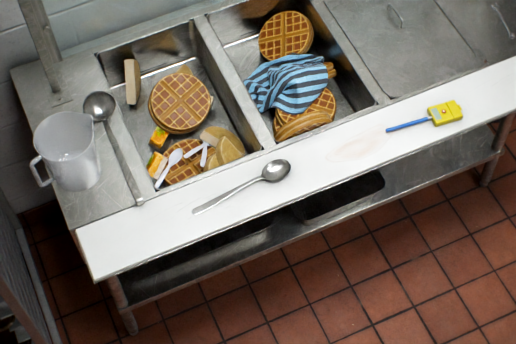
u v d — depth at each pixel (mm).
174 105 2524
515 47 2493
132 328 2917
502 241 3122
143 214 2244
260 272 3089
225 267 2832
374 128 2361
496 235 3135
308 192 2263
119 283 2643
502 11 2566
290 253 3125
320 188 2273
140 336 2977
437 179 2984
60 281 3097
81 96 2452
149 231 2217
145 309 3029
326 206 2820
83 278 3100
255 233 2879
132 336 2978
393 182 2977
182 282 2806
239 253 2854
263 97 2623
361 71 2466
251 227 2828
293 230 2892
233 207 2246
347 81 2569
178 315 3013
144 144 2564
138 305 2785
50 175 2316
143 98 2653
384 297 3023
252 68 2701
